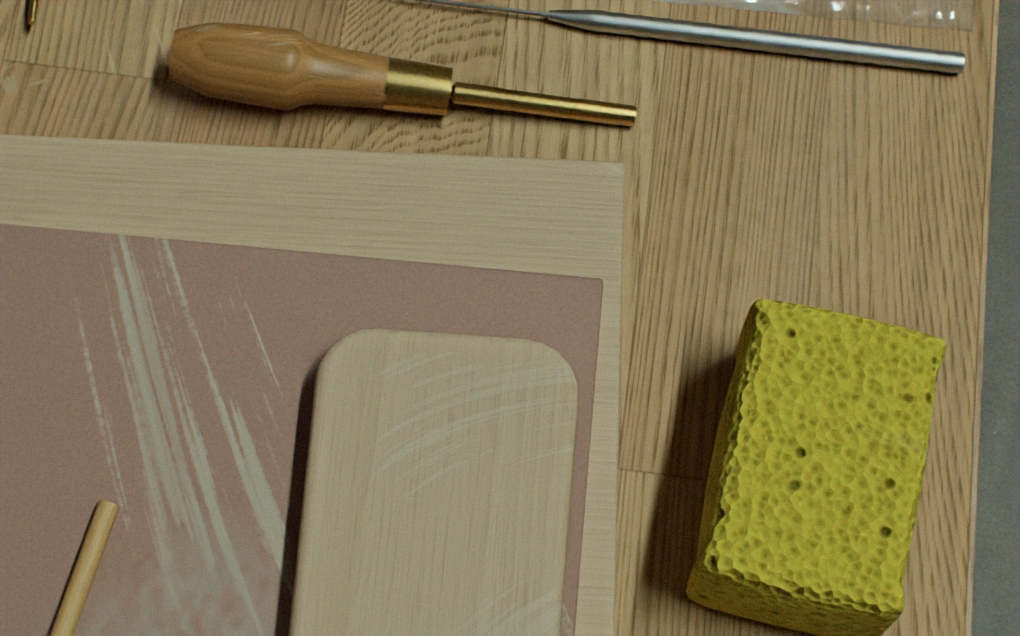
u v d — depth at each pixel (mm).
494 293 477
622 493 480
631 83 522
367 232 493
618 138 516
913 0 532
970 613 474
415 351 456
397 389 453
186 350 470
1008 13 1447
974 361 495
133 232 492
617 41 526
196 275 477
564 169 501
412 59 523
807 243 505
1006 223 1385
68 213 494
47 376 467
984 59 526
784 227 507
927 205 510
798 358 451
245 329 472
